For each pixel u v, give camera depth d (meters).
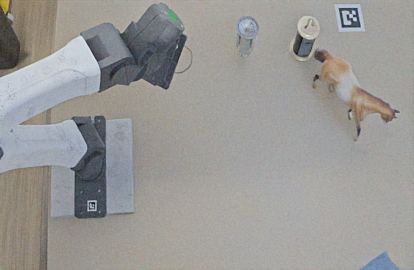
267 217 0.932
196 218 0.930
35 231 1.717
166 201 0.940
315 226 0.926
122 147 0.957
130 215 0.931
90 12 1.073
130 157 0.951
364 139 0.983
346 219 0.931
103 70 0.630
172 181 0.953
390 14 1.079
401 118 0.998
